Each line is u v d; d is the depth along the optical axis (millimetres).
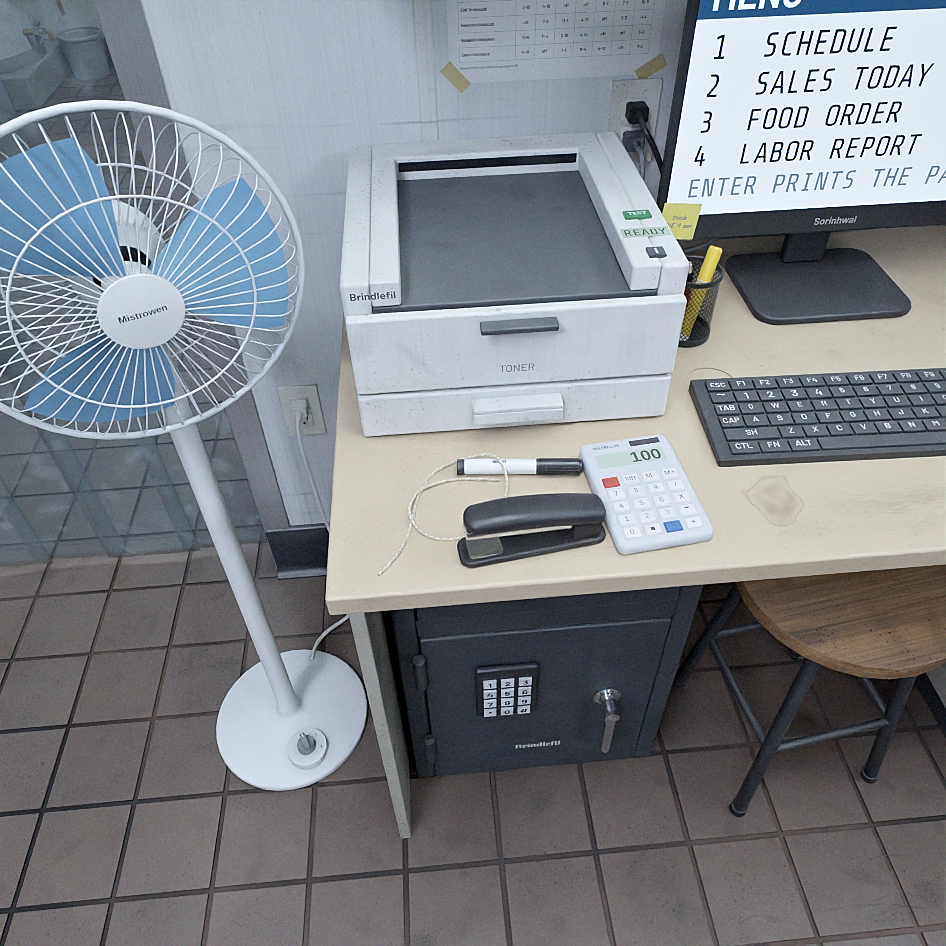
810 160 965
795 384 915
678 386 947
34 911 1225
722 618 1289
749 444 851
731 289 1101
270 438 1437
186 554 1741
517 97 1047
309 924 1205
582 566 752
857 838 1281
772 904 1213
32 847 1299
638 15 988
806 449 844
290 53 985
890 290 1070
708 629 1329
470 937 1188
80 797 1354
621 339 818
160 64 981
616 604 1033
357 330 782
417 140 1076
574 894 1228
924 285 1099
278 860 1273
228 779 1375
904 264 1141
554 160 995
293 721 1407
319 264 1196
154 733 1436
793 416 879
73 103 645
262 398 1370
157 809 1336
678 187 975
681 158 949
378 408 856
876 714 1436
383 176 936
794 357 985
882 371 934
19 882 1260
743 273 1108
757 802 1326
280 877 1254
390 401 850
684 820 1310
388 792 1350
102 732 1439
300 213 1136
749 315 1054
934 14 858
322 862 1270
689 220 1008
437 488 831
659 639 1103
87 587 1680
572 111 1067
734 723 1429
